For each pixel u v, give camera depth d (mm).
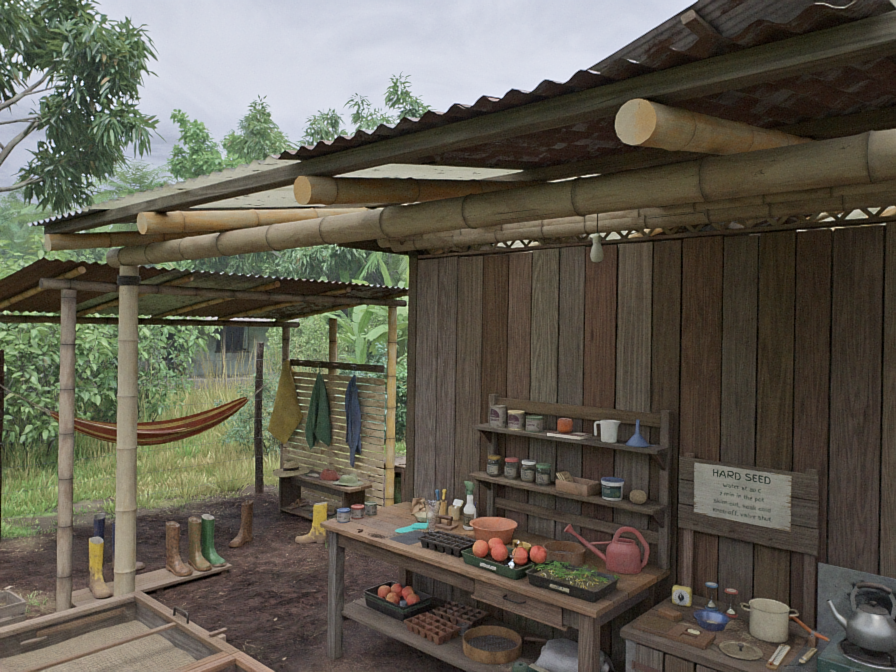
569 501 3906
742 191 1422
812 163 1313
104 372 10470
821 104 1857
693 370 3435
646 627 2961
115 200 2611
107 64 13497
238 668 2571
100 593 4868
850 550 2966
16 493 8074
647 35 3265
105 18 13323
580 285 3873
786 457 3141
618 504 3450
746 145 1564
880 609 2583
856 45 1015
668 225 3461
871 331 2921
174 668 2823
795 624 3066
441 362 4577
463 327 4450
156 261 3175
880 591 2845
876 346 2908
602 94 1296
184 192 2381
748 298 3261
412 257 4743
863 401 2938
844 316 2990
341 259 27917
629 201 1582
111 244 3373
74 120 13630
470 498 4094
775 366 3176
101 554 5005
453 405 4502
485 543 3473
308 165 1907
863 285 2943
